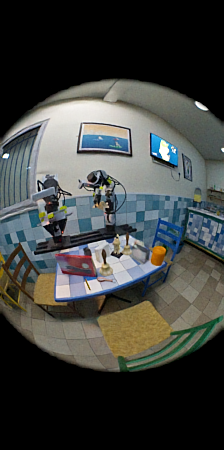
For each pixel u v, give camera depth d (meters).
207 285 0.747
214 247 1.218
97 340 0.353
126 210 1.187
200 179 1.947
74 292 0.344
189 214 1.813
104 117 0.604
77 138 0.641
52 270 0.984
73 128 0.551
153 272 0.486
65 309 0.659
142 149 0.988
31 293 0.654
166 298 0.827
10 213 0.549
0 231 0.461
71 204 0.891
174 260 1.506
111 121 0.668
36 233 0.785
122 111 0.610
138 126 0.815
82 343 0.271
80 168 0.804
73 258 0.414
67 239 0.793
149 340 0.202
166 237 1.764
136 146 0.942
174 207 1.604
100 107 0.476
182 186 1.561
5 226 0.514
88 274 0.453
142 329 0.303
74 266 0.433
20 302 0.373
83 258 0.415
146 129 0.873
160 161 1.149
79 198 0.909
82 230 1.029
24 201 0.620
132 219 1.268
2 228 0.482
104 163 0.886
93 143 0.733
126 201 1.148
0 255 0.345
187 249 1.762
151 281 1.148
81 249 0.715
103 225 1.121
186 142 1.286
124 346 0.179
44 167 0.618
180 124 0.799
